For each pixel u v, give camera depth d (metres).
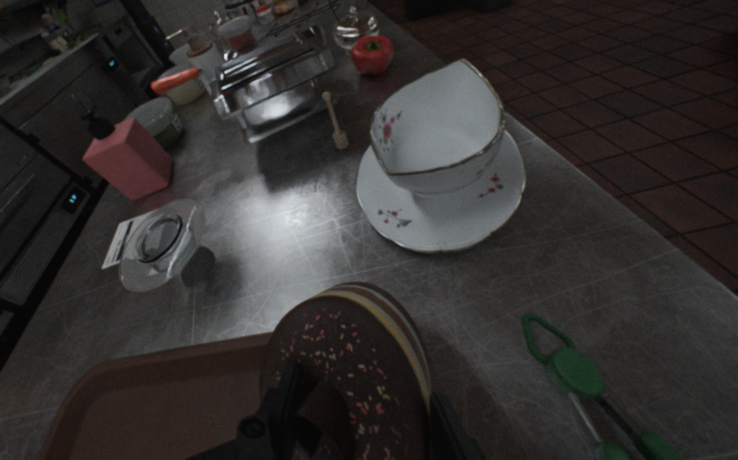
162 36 2.797
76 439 0.261
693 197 0.943
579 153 1.178
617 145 1.153
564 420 0.185
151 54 3.347
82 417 0.272
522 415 0.192
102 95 2.296
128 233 0.454
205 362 0.266
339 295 0.154
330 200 0.375
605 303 0.219
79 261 0.443
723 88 1.186
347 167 0.408
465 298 0.249
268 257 0.342
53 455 0.249
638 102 1.264
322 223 0.353
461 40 2.103
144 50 3.529
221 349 0.264
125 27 2.990
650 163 1.062
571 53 1.629
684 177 0.994
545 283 0.239
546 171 0.310
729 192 0.922
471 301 0.247
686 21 1.528
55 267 1.693
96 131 0.441
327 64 0.419
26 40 2.252
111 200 0.539
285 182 0.426
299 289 0.302
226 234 0.388
